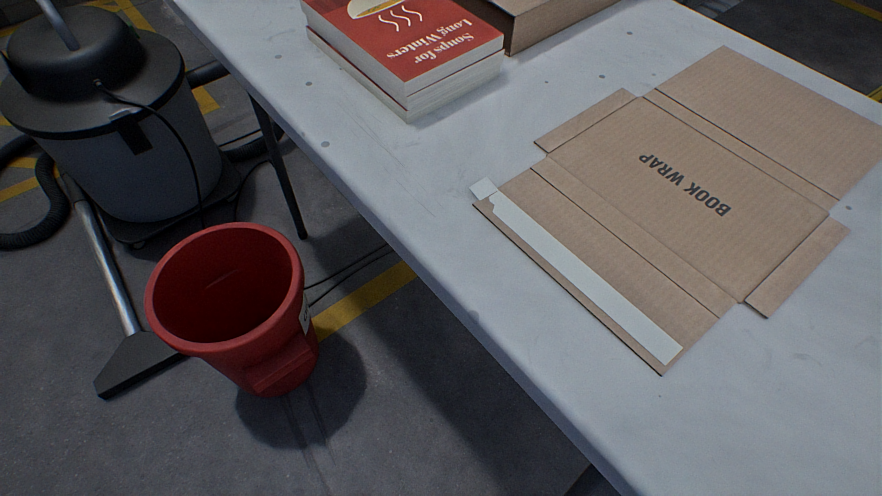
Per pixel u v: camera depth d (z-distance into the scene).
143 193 1.229
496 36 0.577
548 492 1.026
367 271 1.333
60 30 0.963
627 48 0.664
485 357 1.195
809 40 1.987
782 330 0.426
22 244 1.346
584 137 0.559
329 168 0.544
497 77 0.625
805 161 0.540
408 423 1.104
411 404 1.128
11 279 1.307
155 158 1.174
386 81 0.556
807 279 0.456
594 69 0.637
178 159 1.226
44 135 1.030
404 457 1.062
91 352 1.192
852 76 1.853
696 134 0.564
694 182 0.521
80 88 1.028
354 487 1.027
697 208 0.501
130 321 1.194
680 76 0.624
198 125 1.271
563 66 0.640
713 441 0.372
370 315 1.257
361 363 1.183
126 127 1.056
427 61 0.547
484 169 0.532
